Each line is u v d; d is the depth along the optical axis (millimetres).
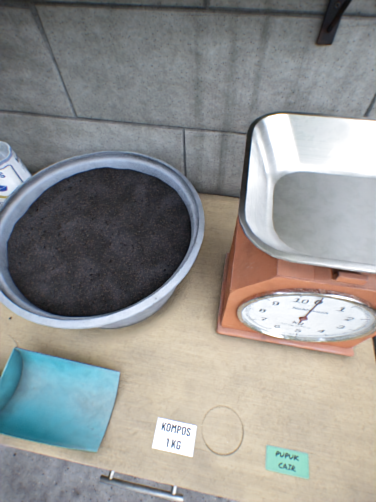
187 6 447
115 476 1086
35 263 511
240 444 475
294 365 540
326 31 436
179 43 491
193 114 598
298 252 331
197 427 490
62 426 483
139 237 539
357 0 405
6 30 525
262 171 376
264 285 384
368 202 370
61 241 533
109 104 614
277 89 526
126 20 477
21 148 773
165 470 459
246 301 426
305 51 468
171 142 667
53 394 519
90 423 491
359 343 506
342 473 452
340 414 496
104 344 569
